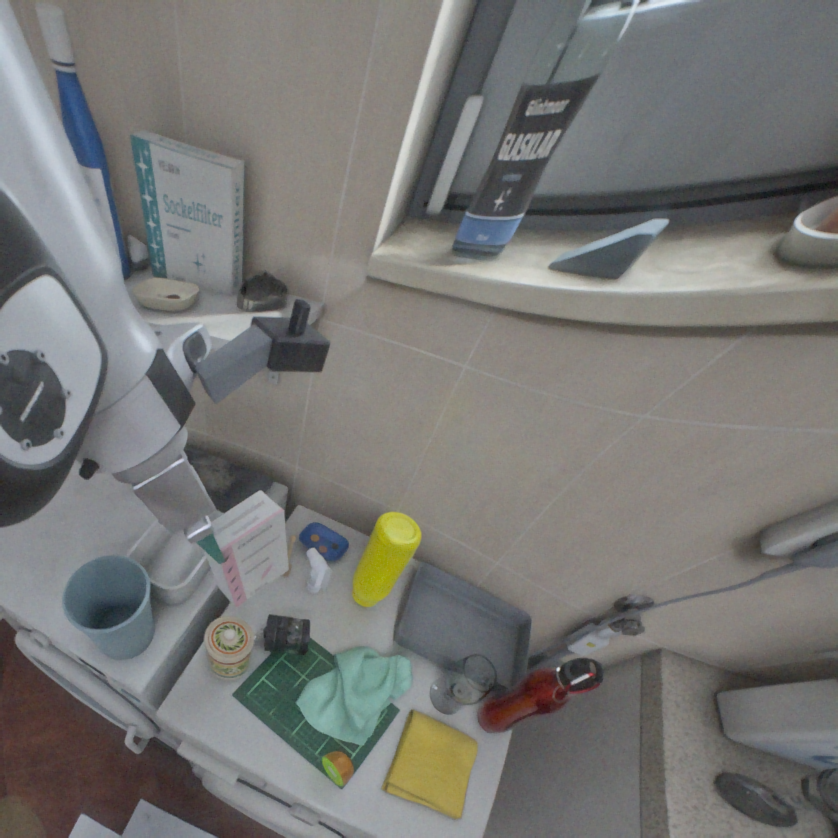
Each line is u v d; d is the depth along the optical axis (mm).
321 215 458
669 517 526
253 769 616
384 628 728
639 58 401
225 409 822
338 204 445
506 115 435
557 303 409
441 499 728
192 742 684
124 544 808
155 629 723
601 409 470
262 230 498
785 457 449
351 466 786
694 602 601
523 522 656
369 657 686
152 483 262
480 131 445
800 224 379
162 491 272
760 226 423
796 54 385
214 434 904
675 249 421
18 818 1321
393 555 563
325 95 404
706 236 427
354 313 526
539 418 509
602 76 409
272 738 637
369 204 433
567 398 477
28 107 116
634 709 682
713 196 434
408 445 672
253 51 414
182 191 468
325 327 565
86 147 461
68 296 121
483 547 758
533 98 373
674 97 405
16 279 102
